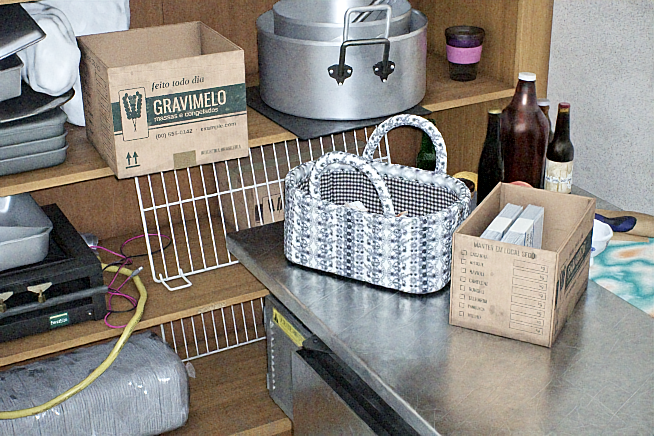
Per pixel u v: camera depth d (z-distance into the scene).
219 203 2.587
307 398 1.950
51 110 2.212
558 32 2.617
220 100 2.169
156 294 2.487
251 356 2.944
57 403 2.294
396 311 1.978
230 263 2.612
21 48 2.034
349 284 2.077
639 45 2.381
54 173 2.172
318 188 2.050
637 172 2.472
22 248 2.263
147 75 2.082
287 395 2.403
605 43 2.477
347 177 2.276
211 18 2.686
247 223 2.716
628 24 2.398
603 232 2.128
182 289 2.508
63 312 2.330
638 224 2.228
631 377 1.767
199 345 3.001
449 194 2.167
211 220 2.861
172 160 2.173
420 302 2.008
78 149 2.296
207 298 2.466
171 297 2.473
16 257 2.267
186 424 2.658
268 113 2.482
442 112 2.977
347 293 2.044
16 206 2.491
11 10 2.152
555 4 2.605
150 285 2.528
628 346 1.856
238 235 2.287
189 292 2.494
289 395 2.380
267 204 2.673
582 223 1.912
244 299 2.486
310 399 1.938
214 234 2.781
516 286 1.839
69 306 2.411
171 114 2.134
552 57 2.657
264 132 2.379
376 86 2.403
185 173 2.810
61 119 2.162
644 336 1.885
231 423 2.659
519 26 2.591
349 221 2.035
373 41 2.320
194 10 2.656
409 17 2.489
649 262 2.139
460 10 2.797
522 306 1.849
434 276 2.021
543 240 2.068
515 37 2.614
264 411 2.704
